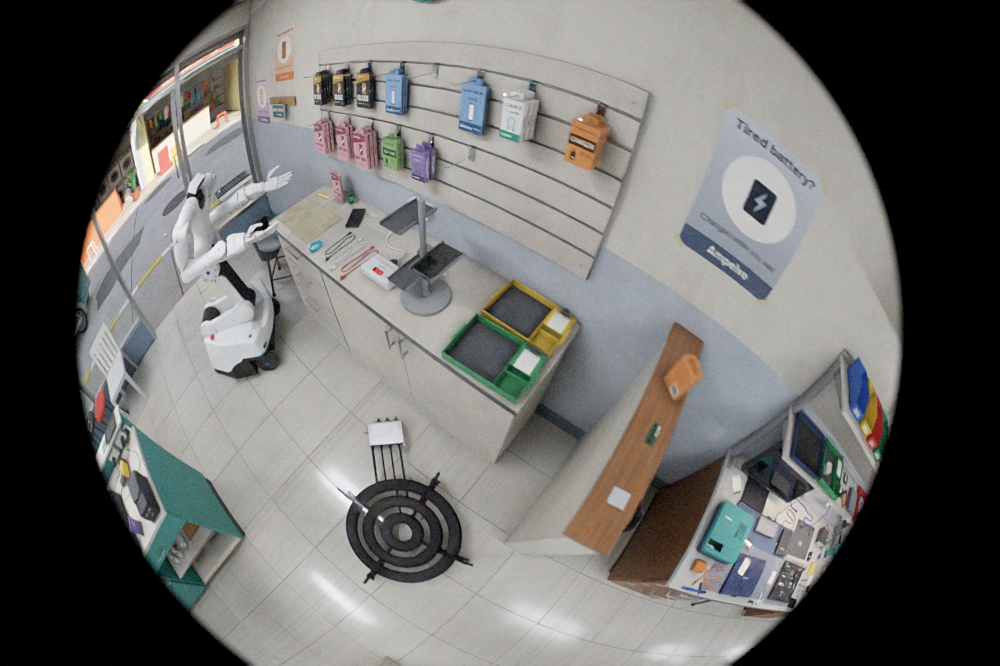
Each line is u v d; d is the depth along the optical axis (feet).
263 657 2.150
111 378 3.795
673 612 4.050
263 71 4.480
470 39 2.499
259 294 6.405
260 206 8.696
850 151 0.743
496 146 3.337
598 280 3.826
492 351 4.079
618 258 3.461
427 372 4.788
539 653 3.750
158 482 2.358
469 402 4.572
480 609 4.414
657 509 5.135
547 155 3.075
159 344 6.357
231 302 5.922
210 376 6.256
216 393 6.055
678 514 4.210
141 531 1.376
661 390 2.955
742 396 3.330
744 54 1.063
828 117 0.760
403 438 6.045
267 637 2.729
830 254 1.581
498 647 3.857
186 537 2.822
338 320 6.021
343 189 5.766
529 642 3.946
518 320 4.360
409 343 4.507
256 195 4.886
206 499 3.882
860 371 1.402
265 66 4.311
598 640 3.871
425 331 4.167
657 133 2.285
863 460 1.610
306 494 5.291
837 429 2.139
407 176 4.457
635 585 3.901
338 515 5.183
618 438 3.093
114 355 4.138
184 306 7.273
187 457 4.896
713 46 1.239
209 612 2.331
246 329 5.754
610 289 3.797
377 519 5.275
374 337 5.267
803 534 2.582
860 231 1.086
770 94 1.177
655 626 3.888
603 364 4.679
